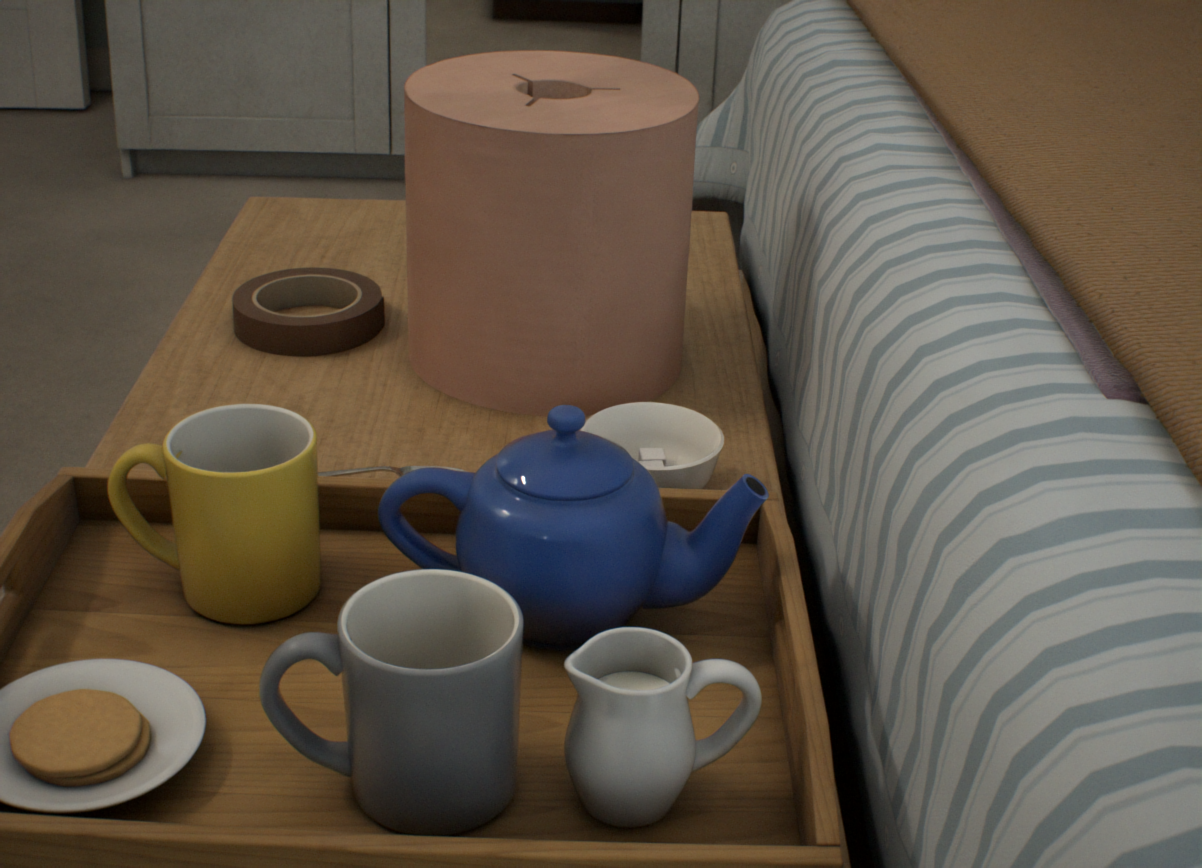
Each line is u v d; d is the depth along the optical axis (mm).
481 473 808
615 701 660
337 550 891
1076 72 1220
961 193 1022
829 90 1267
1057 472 687
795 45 1423
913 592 732
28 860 640
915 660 709
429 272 1061
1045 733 562
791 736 737
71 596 838
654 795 679
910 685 719
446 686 641
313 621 829
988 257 914
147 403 1062
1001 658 617
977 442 738
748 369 1146
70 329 2222
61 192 2737
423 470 813
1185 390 721
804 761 692
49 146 2969
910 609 733
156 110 2738
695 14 2654
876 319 906
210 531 790
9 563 790
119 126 2744
